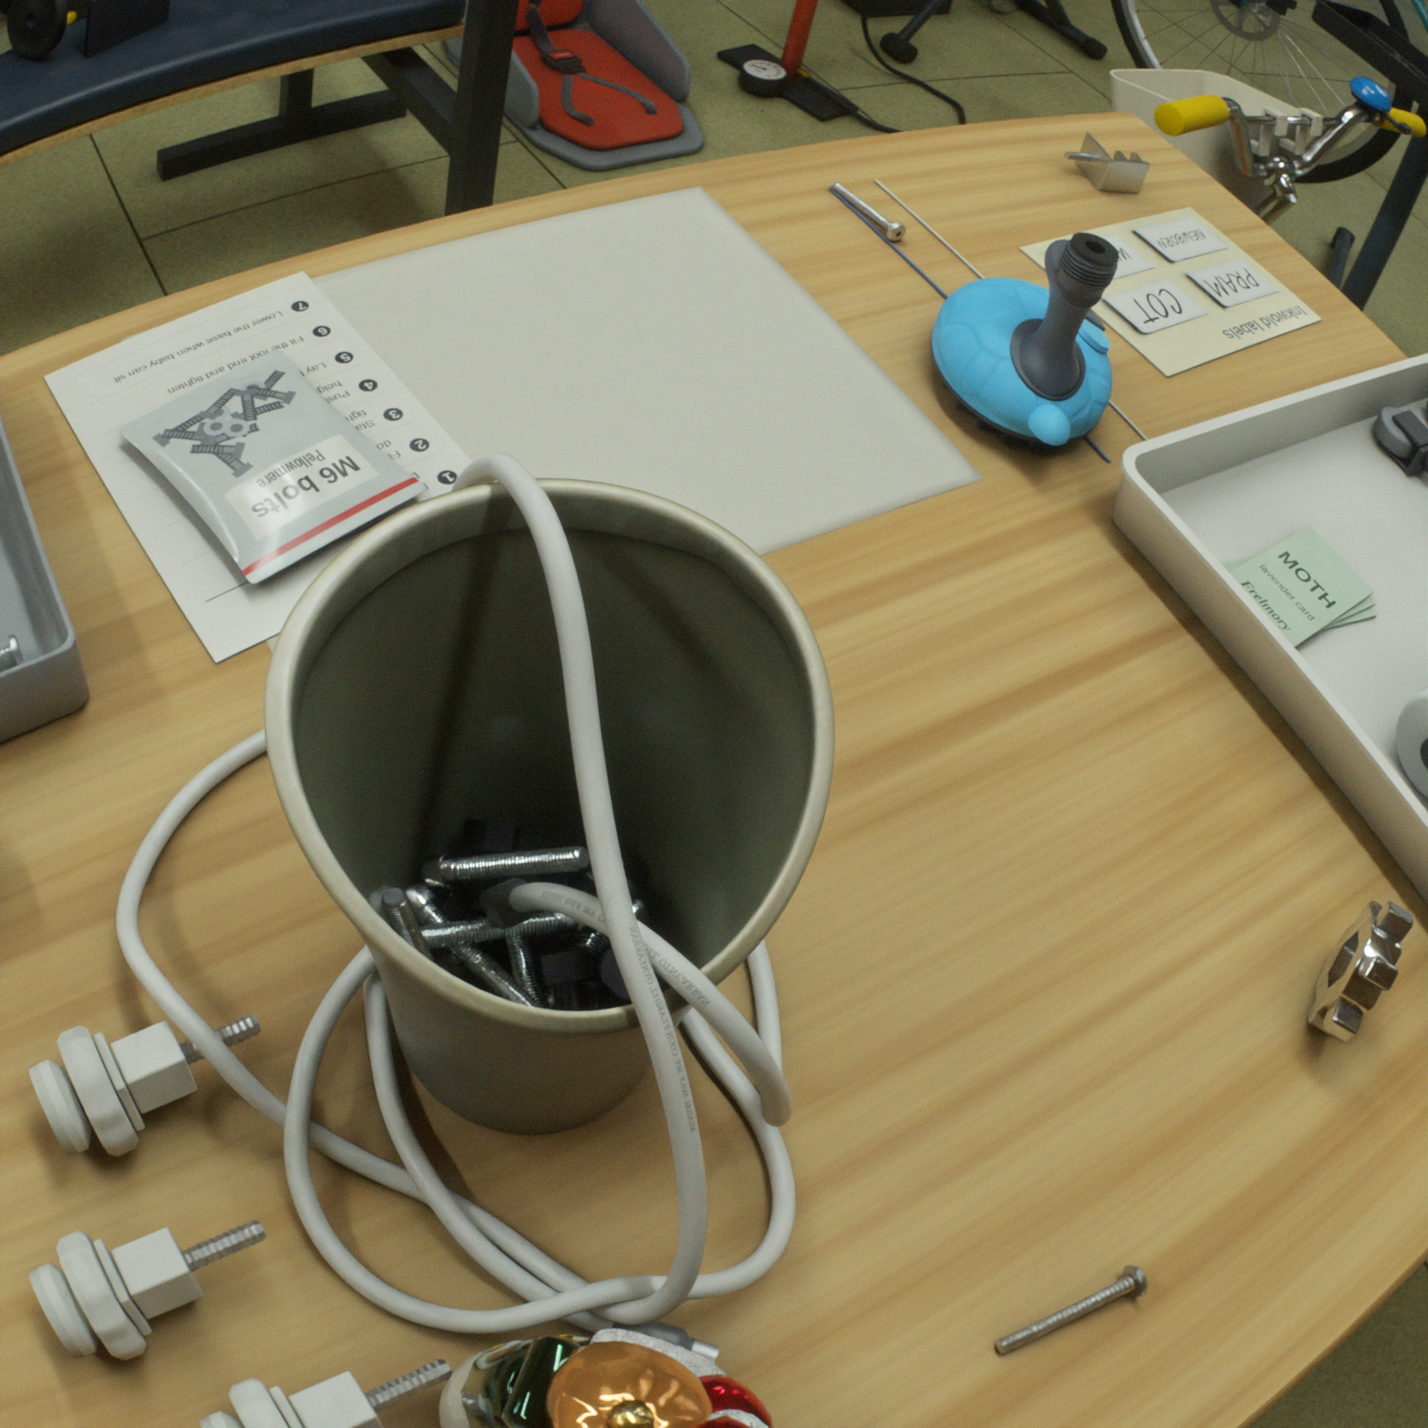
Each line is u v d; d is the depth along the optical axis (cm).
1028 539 68.3
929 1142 50.6
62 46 136.1
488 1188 46.9
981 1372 45.9
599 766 37.7
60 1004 47.4
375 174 196.7
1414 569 72.9
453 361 68.4
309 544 59.4
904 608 64.3
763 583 40.4
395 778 43.2
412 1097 48.2
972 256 81.2
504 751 46.2
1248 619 63.7
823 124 224.1
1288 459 75.7
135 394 63.9
